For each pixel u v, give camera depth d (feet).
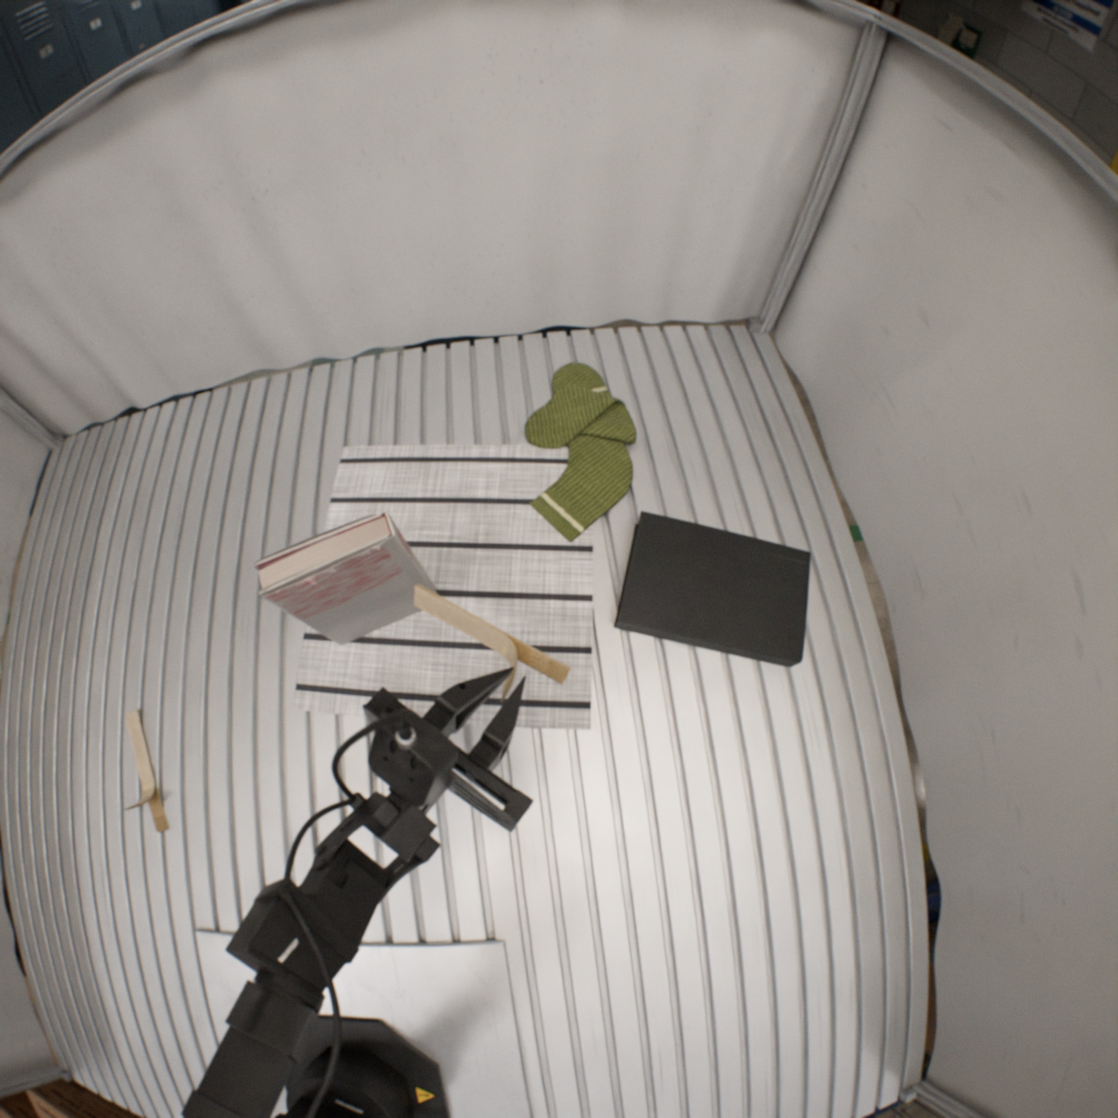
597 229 1.949
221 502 2.191
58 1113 1.121
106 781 1.733
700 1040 1.421
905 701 1.827
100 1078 1.126
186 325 2.034
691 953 1.550
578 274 2.193
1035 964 0.906
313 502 2.180
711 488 2.222
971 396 1.305
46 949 1.387
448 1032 1.424
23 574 2.085
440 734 0.972
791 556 1.940
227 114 1.138
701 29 1.078
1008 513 1.252
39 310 1.572
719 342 2.486
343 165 1.502
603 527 2.159
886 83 1.050
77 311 1.684
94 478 2.280
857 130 1.353
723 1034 1.425
